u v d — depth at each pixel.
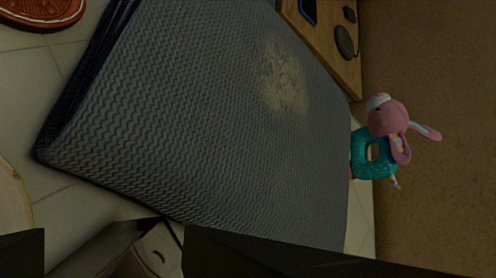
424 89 0.855
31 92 0.278
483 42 0.804
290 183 0.373
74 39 0.315
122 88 0.246
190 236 0.068
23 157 0.263
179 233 0.358
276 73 0.399
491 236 0.643
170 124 0.268
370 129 0.632
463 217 0.687
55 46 0.301
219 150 0.301
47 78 0.290
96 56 0.288
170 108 0.271
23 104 0.271
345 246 0.622
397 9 1.015
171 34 0.288
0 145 0.253
